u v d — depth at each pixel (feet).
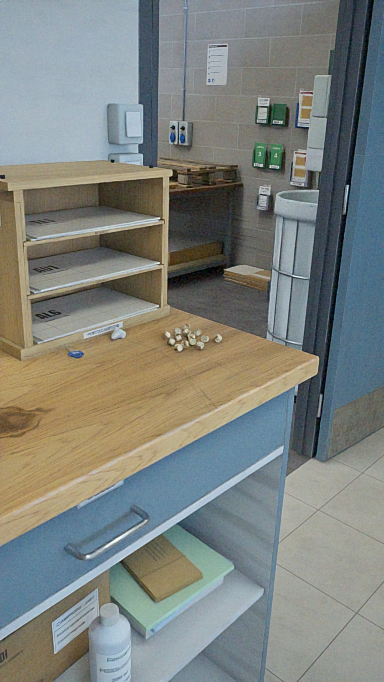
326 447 7.898
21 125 3.691
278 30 14.170
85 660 3.508
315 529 6.757
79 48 3.841
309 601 5.774
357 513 7.048
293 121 14.498
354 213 6.802
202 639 3.673
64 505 2.205
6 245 3.051
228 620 3.821
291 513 7.006
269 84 14.690
